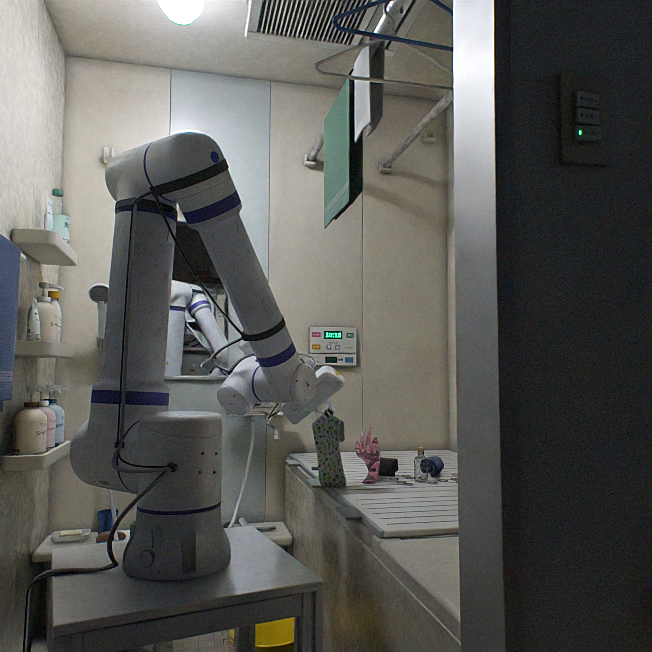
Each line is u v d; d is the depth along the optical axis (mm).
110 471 1146
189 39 2146
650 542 750
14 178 1647
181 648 1897
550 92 767
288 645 1516
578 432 739
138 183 1250
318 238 2436
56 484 2149
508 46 747
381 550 1158
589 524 733
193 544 1062
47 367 2059
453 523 1262
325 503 1645
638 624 737
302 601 1017
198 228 1245
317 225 2439
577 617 720
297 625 1034
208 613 947
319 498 1722
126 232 1240
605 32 791
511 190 734
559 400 737
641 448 757
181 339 2277
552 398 735
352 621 1342
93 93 2280
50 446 1737
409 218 2532
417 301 2512
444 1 1922
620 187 780
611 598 732
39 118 1898
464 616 787
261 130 2416
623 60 795
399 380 2468
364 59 1599
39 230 1630
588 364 750
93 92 2280
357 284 2458
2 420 1589
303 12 1748
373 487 1647
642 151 791
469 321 789
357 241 2472
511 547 698
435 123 2592
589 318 755
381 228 2500
